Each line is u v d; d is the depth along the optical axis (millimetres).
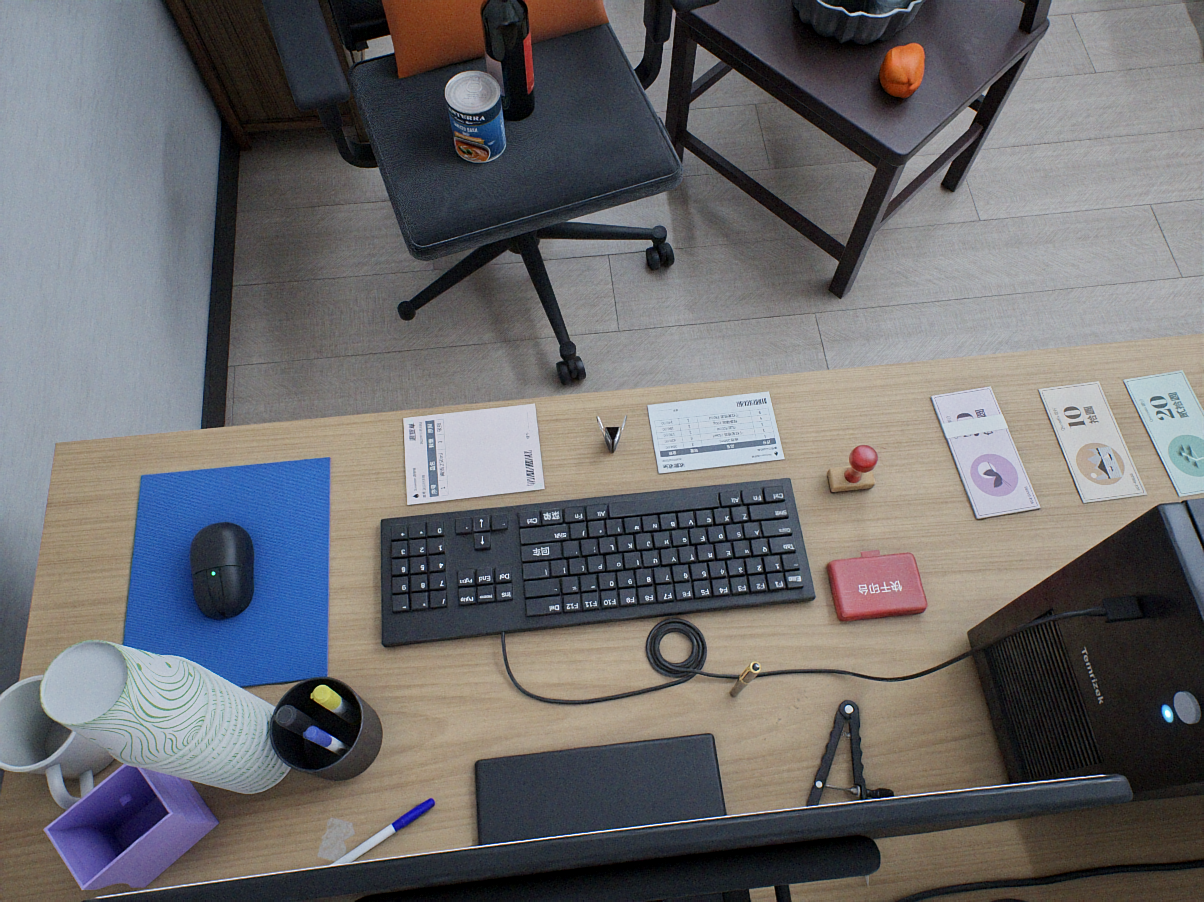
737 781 895
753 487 1007
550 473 1028
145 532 993
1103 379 1082
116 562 983
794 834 487
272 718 824
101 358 1417
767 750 907
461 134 1535
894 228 2100
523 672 937
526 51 1509
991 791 497
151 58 1739
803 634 955
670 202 2127
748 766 901
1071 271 2053
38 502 1209
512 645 948
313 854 867
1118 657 691
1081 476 1031
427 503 1012
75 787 891
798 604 968
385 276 2037
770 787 893
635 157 1599
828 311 2008
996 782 897
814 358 1958
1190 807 891
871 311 2008
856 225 1825
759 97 2261
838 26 1672
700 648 944
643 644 949
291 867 862
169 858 848
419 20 1582
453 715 919
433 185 1567
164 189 1731
